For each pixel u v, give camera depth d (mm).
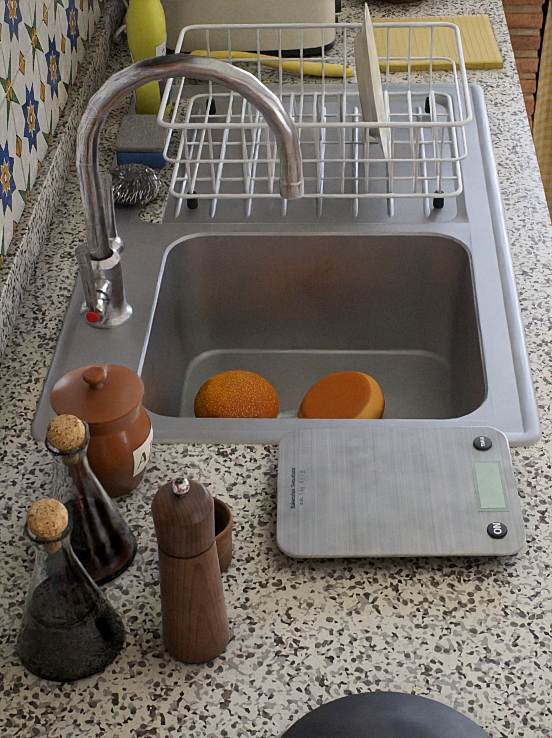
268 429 1278
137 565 1141
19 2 1499
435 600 1098
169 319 1541
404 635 1069
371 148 1742
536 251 1521
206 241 1579
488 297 1446
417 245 1567
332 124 1530
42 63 1610
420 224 1573
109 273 1386
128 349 1390
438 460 1208
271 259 1589
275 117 1269
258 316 1636
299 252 1581
